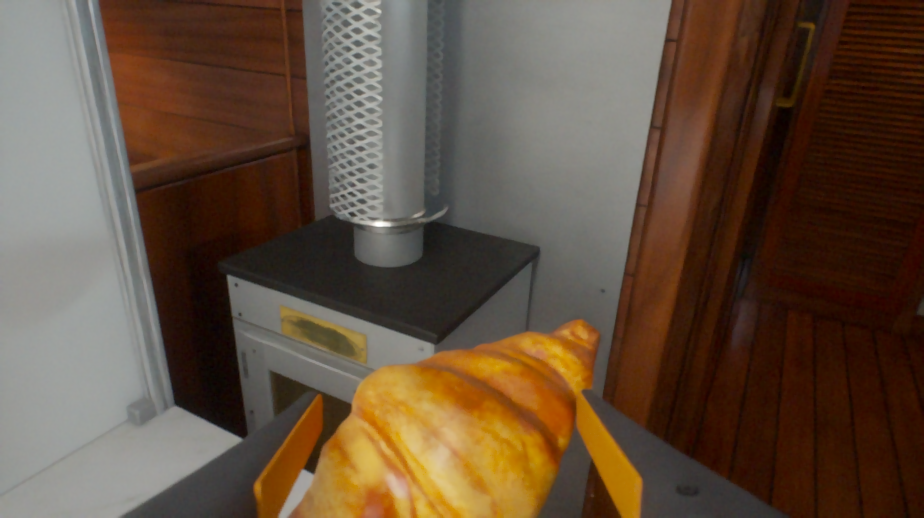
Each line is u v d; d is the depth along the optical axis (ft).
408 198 2.059
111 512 1.624
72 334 1.728
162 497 0.361
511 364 0.578
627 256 2.320
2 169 1.472
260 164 2.661
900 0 6.801
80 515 1.610
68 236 1.652
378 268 2.126
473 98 2.348
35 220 1.567
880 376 7.117
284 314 2.052
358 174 1.923
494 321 2.181
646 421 2.501
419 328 1.765
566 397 0.586
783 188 8.008
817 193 7.840
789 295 8.509
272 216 2.803
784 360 7.297
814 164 7.759
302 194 2.950
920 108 7.050
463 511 0.483
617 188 2.198
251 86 2.946
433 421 0.508
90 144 1.636
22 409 1.653
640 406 2.479
